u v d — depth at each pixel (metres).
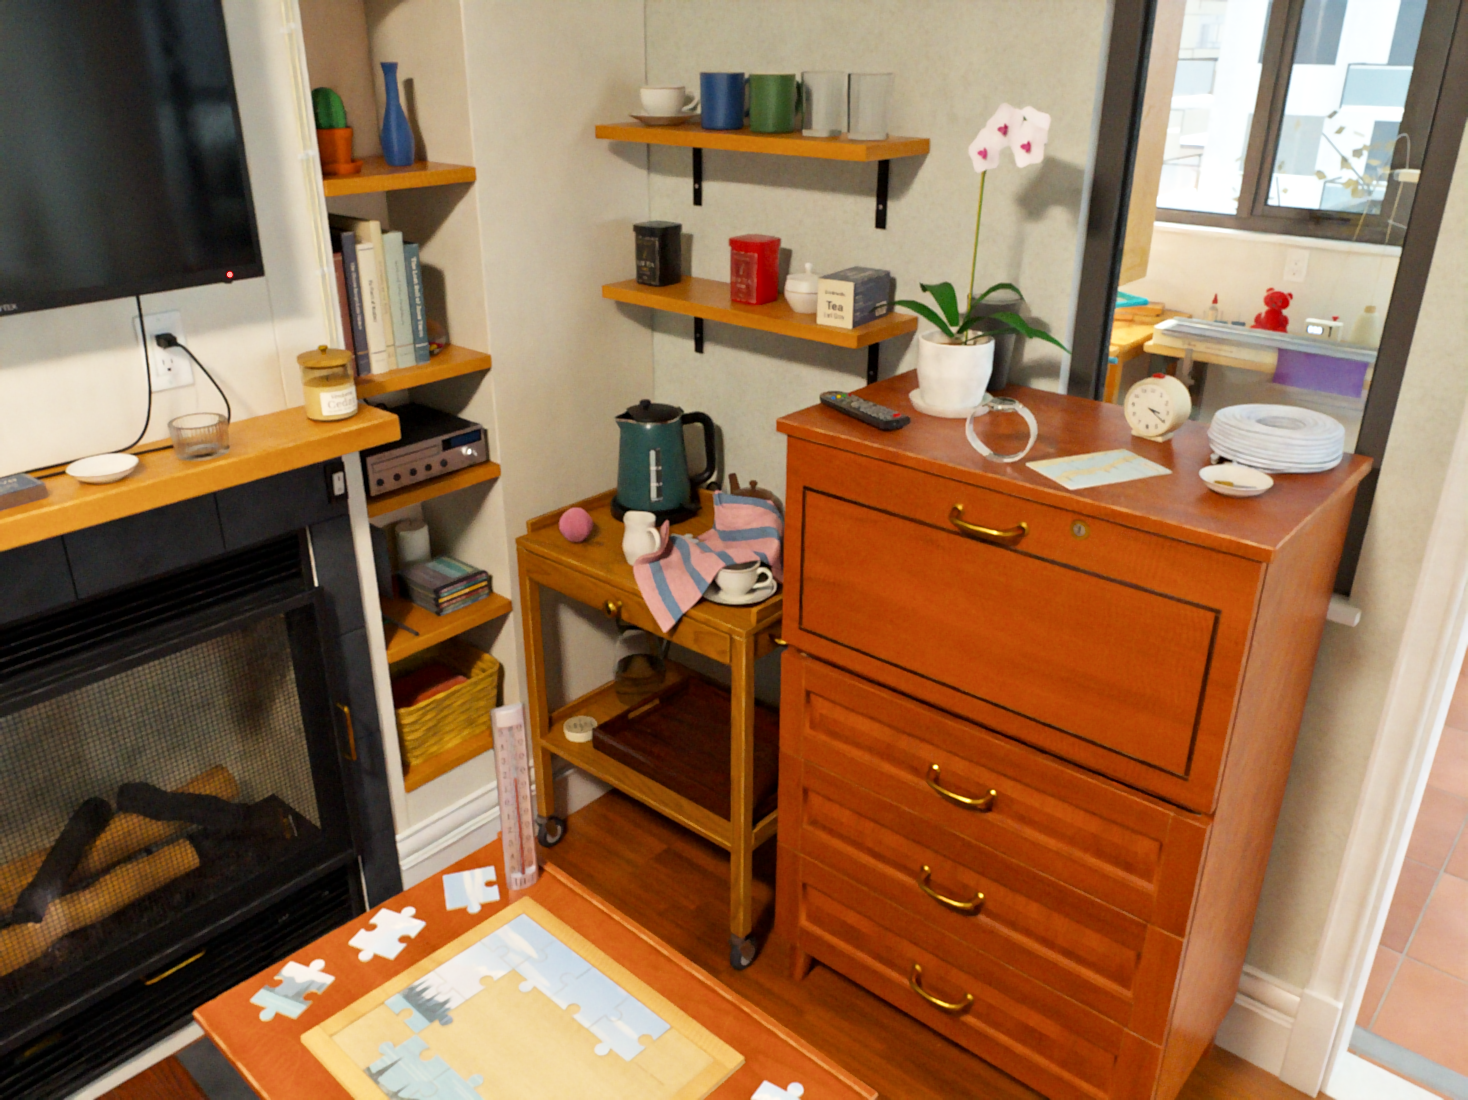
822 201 2.130
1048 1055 1.839
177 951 1.983
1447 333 1.544
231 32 1.688
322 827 2.155
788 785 2.039
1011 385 1.951
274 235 1.819
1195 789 1.516
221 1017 1.261
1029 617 1.603
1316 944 1.941
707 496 2.469
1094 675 1.563
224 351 1.808
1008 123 1.596
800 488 1.806
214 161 1.615
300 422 1.844
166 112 1.550
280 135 1.783
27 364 1.601
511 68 2.067
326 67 2.105
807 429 1.744
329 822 2.162
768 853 2.598
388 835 2.318
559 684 2.598
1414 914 2.427
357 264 1.992
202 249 1.635
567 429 2.407
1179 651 1.471
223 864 2.197
